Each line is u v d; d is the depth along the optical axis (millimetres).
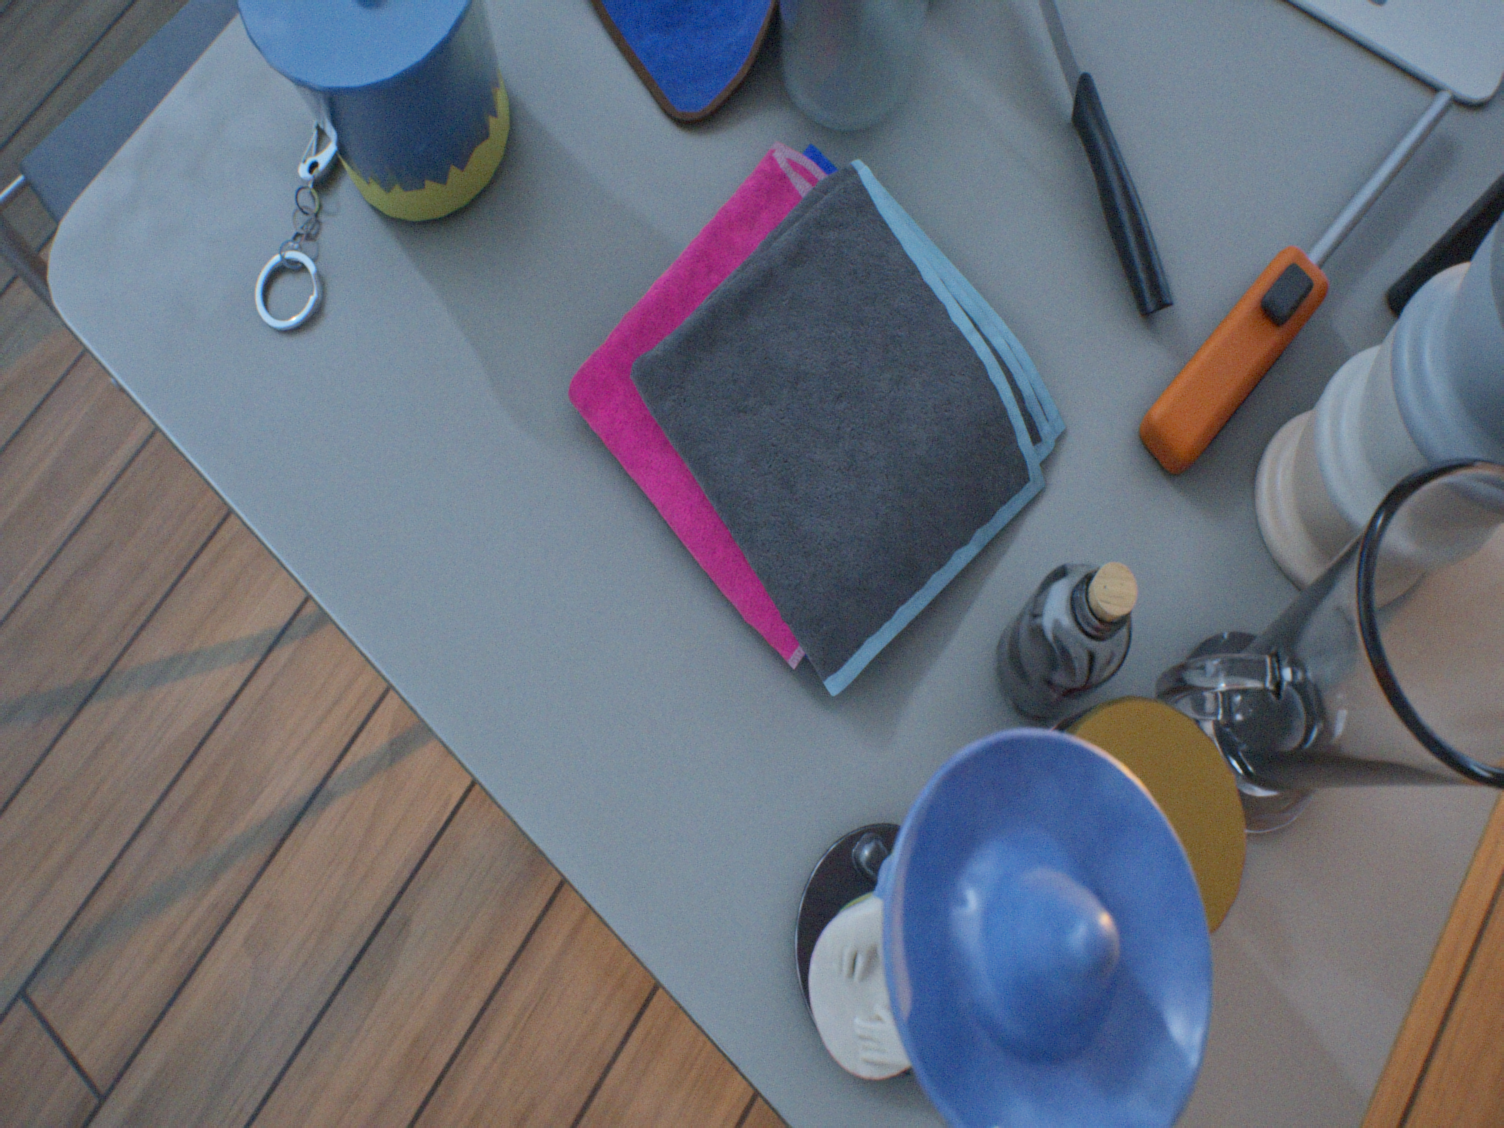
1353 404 388
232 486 451
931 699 425
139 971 1074
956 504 425
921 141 491
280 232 483
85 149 803
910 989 192
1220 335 440
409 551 443
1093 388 458
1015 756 205
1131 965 201
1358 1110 384
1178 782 308
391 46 395
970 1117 185
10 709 1144
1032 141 490
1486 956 1062
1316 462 397
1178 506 444
